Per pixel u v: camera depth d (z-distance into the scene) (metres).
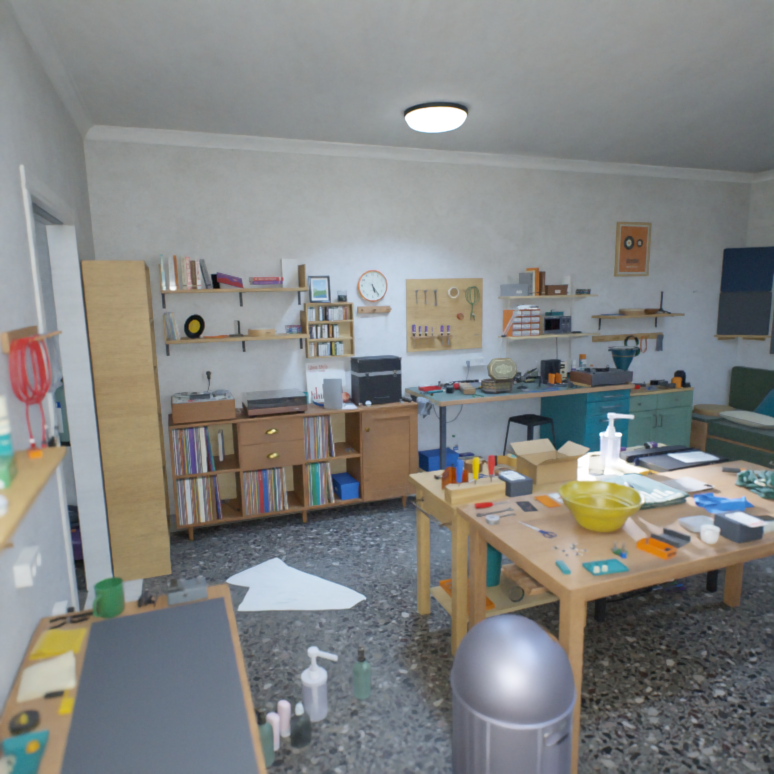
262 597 3.229
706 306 5.865
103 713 1.322
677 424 5.425
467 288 4.848
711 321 5.920
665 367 5.797
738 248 5.758
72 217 2.969
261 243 4.242
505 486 2.645
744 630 2.857
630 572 1.871
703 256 5.749
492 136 4.165
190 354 4.187
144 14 2.261
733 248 5.777
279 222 4.264
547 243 5.096
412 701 2.406
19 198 1.946
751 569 3.466
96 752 1.211
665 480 2.756
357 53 2.669
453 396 4.372
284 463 4.096
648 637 2.814
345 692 2.467
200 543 3.970
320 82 3.029
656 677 2.526
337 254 4.453
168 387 4.169
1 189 1.735
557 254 5.149
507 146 4.466
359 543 3.923
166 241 4.017
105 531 3.336
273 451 4.055
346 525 4.229
